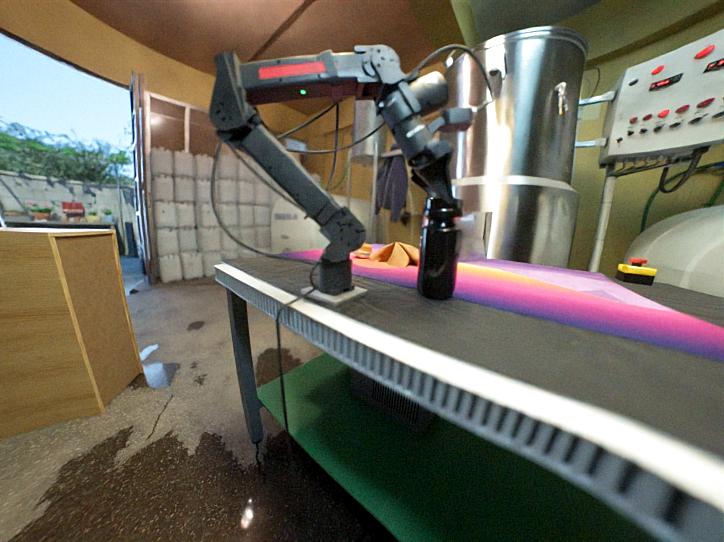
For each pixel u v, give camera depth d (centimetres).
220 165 295.6
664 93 95.9
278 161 31.6
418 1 140.7
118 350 89.6
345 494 61.2
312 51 257.6
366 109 215.8
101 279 82.5
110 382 83.3
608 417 13.3
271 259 69.8
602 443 11.6
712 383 16.7
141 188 223.5
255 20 205.0
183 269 279.0
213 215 296.3
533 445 14.3
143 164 220.6
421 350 22.9
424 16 153.2
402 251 68.4
